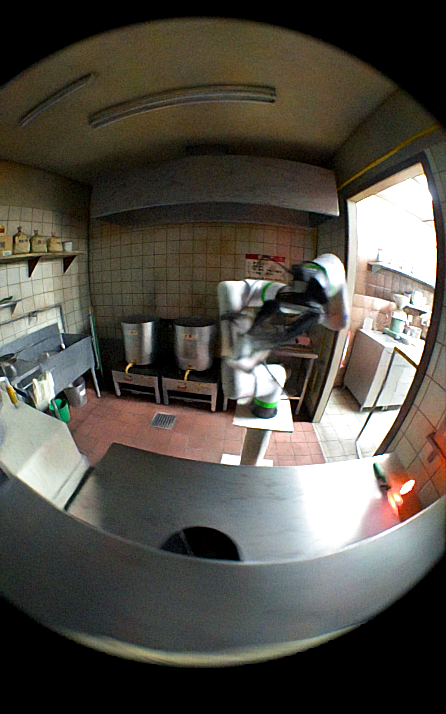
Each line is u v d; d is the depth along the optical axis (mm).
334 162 1027
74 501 329
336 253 1402
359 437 1349
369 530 207
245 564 53
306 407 1965
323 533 255
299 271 380
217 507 372
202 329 1819
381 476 333
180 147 1308
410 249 1467
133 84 407
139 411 1937
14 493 64
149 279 2267
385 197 1283
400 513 190
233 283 846
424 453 366
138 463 488
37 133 528
